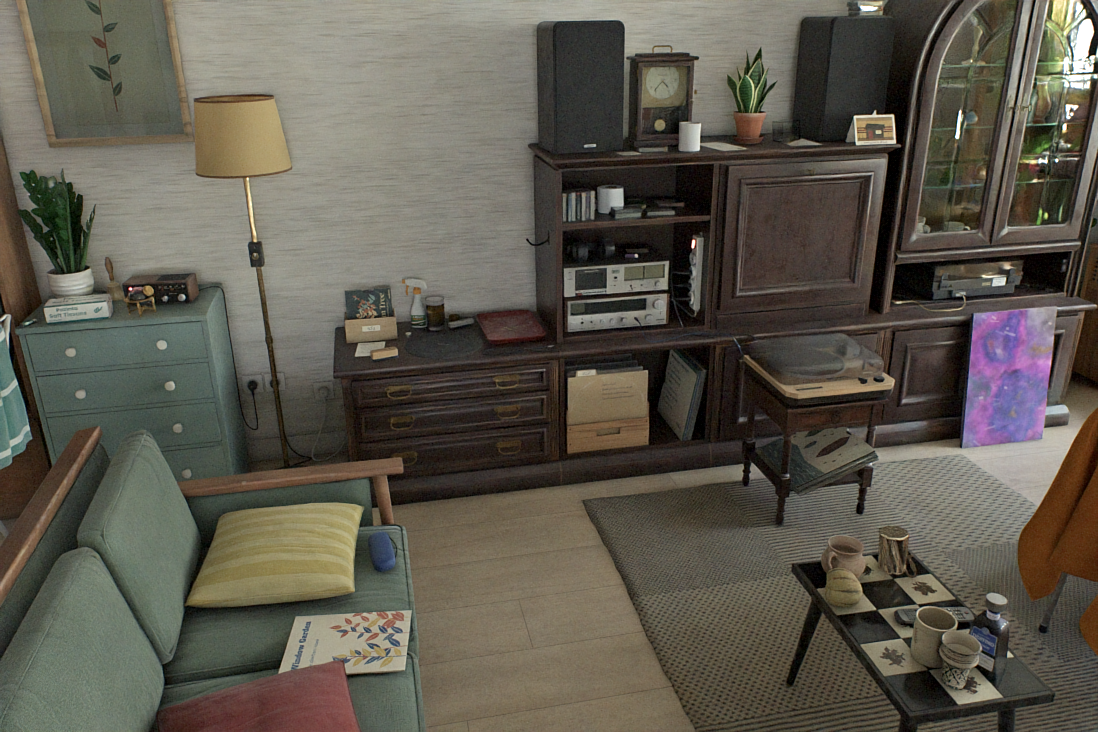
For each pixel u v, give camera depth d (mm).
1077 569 2463
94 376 3083
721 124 3652
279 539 2195
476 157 3492
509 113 3456
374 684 1897
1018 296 3796
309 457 3774
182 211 3336
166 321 3055
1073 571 2470
